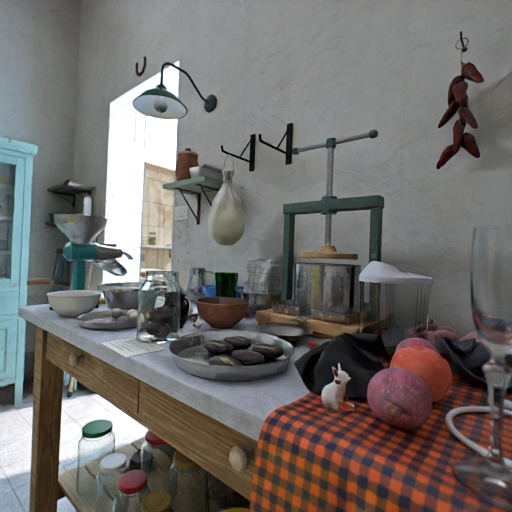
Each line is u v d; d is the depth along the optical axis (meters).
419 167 0.998
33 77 2.575
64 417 2.029
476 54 0.910
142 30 2.124
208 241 1.628
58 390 1.143
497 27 0.881
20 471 1.525
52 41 2.673
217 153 1.604
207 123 1.661
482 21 0.903
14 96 2.481
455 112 0.900
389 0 1.073
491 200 0.878
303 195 1.269
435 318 0.957
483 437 0.386
